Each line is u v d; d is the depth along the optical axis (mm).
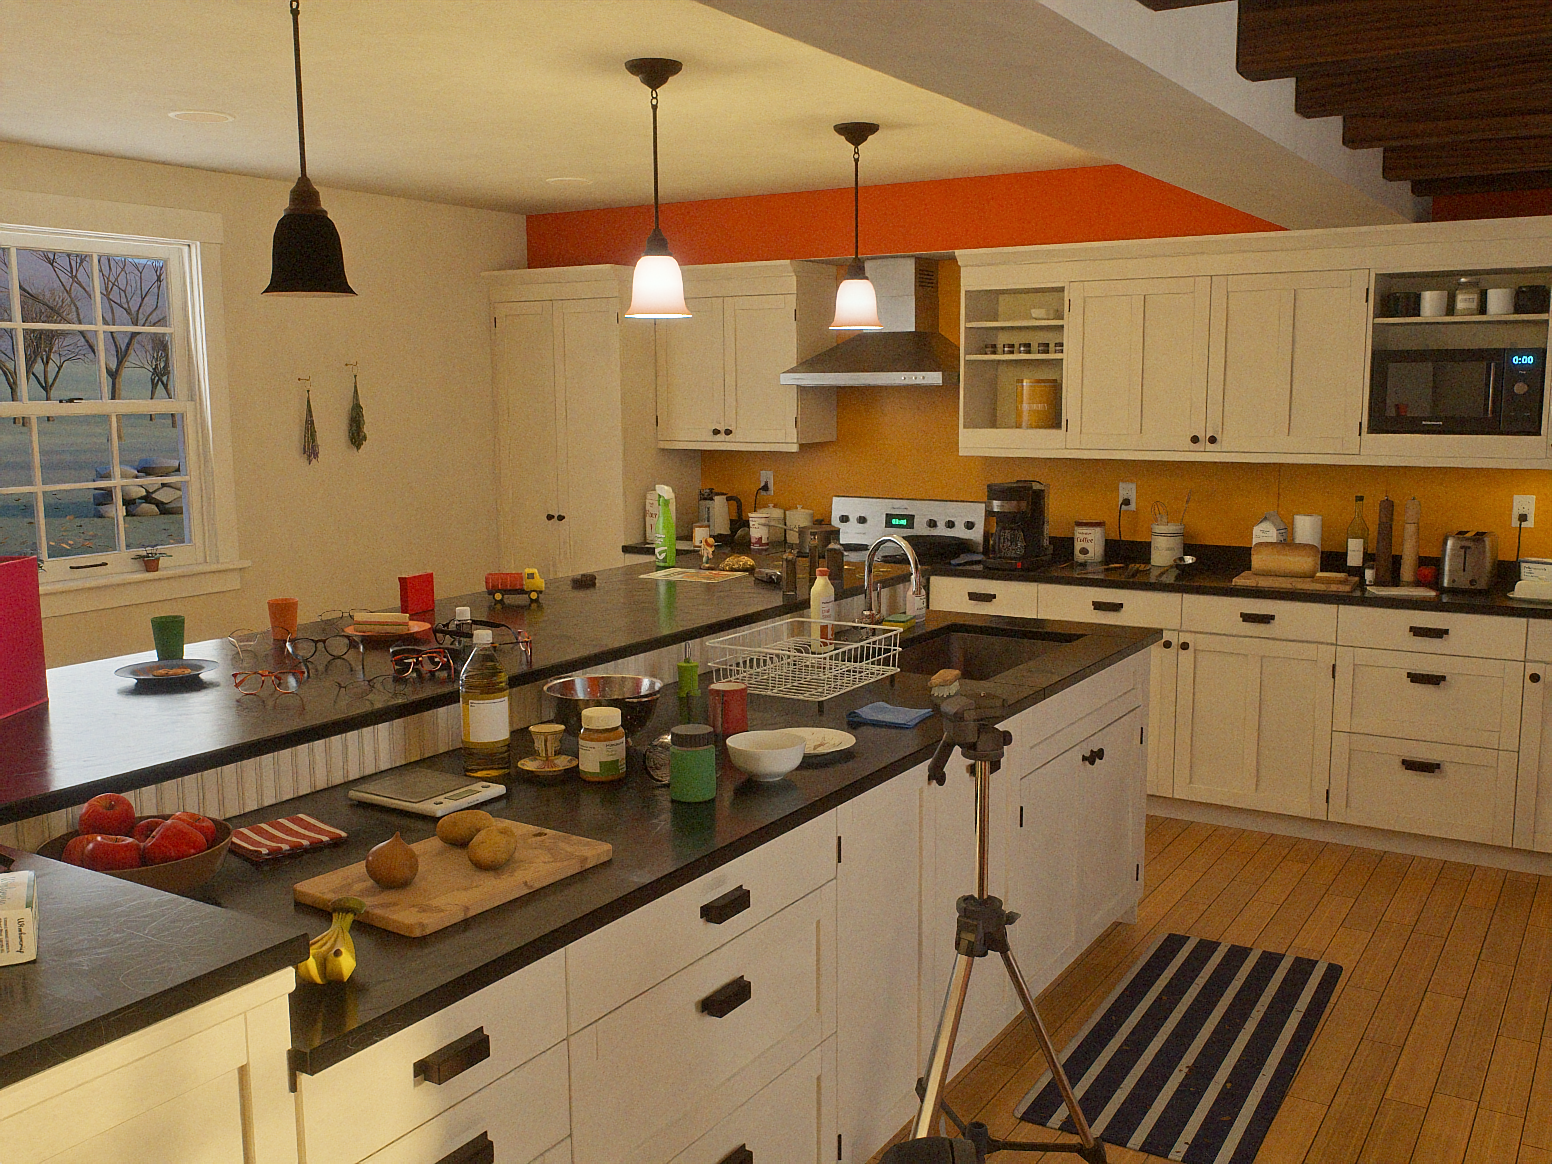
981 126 4557
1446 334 5157
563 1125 2003
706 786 2499
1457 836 4784
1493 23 2584
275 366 5721
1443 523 5249
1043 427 5748
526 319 6630
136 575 5210
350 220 5990
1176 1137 3108
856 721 3090
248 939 1556
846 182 5820
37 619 2701
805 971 2586
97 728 2520
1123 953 4122
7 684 2613
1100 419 5527
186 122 4405
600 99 4086
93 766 2268
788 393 6233
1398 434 4966
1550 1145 3078
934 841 2996
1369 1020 3684
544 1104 1964
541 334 6594
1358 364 5004
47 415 4981
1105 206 5412
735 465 6847
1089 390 5535
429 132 4605
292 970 1563
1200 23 2615
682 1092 2272
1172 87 2558
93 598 5108
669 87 3926
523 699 3035
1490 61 3050
